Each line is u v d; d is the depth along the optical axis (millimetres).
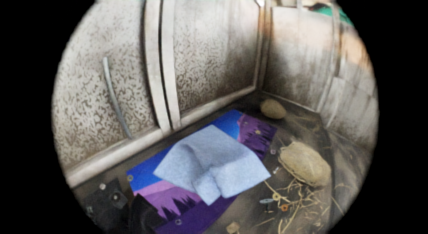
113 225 76
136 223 92
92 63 139
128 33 188
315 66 599
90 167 167
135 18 175
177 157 328
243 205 202
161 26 237
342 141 346
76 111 130
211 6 339
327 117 498
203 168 294
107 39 145
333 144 344
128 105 285
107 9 88
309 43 548
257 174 279
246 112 627
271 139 402
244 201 212
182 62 390
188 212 180
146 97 331
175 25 288
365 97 189
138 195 159
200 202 208
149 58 262
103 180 177
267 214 169
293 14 501
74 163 117
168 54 304
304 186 213
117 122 266
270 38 779
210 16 368
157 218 144
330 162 259
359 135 256
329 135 415
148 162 293
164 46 280
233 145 391
